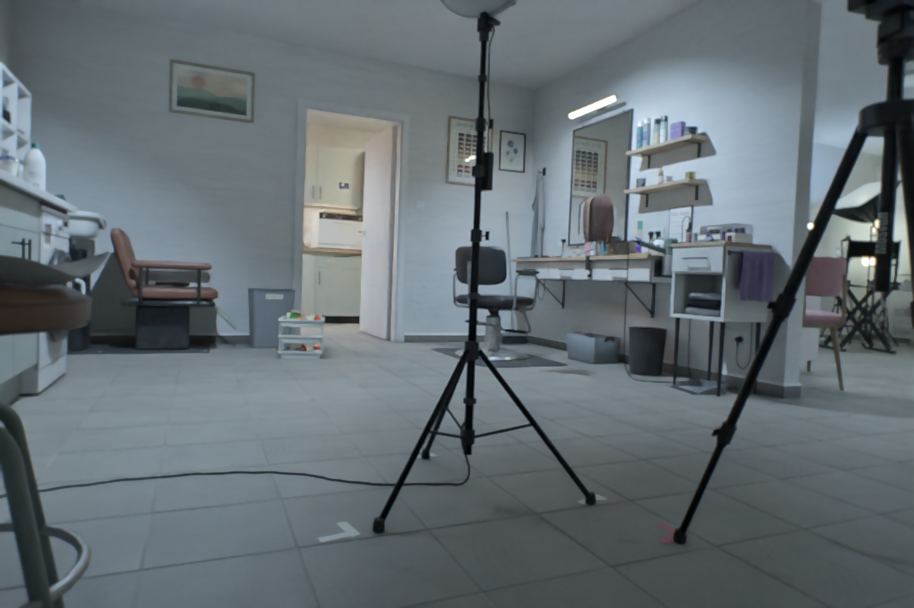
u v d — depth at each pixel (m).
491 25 1.610
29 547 0.704
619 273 4.095
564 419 2.615
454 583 1.166
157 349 4.223
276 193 4.969
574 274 4.585
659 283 4.267
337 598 1.095
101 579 1.131
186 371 3.464
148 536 1.319
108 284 4.513
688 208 4.012
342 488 1.662
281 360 4.046
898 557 1.361
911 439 2.499
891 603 1.156
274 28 4.672
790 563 1.310
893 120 1.064
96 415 2.365
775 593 1.177
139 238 4.581
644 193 4.370
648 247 3.760
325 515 1.471
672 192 4.168
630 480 1.828
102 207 4.473
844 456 2.194
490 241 5.788
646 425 2.563
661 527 1.477
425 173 5.486
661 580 1.211
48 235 2.754
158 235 4.632
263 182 4.923
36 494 0.887
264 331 4.651
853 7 1.138
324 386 3.166
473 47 4.897
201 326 4.789
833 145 7.651
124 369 3.448
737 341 3.588
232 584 1.130
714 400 3.207
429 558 1.266
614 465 1.975
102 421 2.277
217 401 2.703
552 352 5.141
